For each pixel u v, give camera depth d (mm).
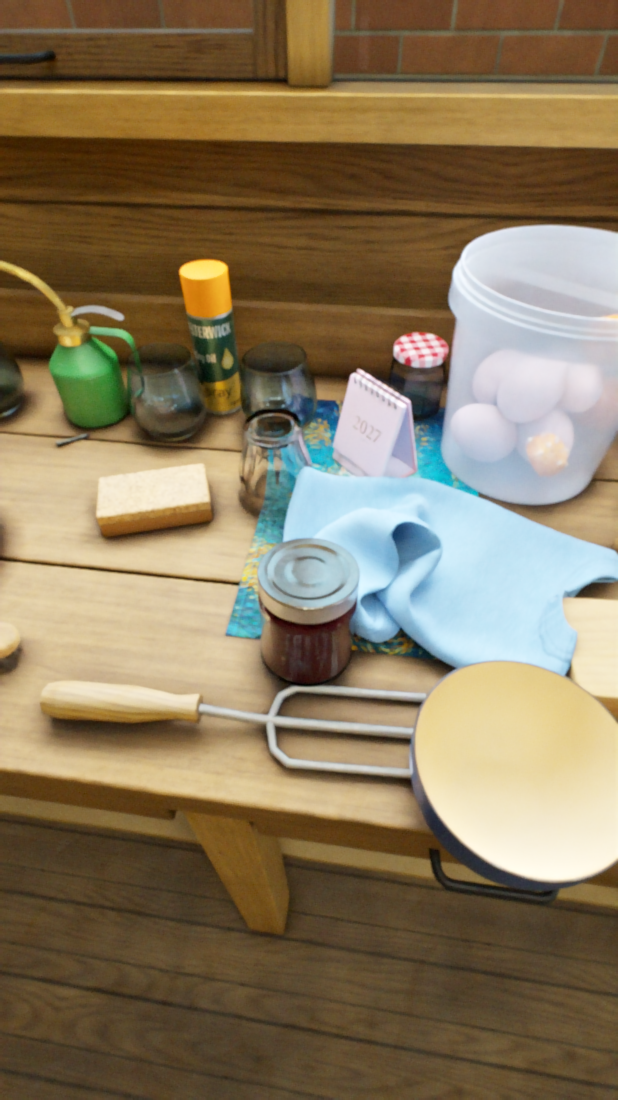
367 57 1311
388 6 1243
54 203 692
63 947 1058
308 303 740
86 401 653
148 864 1150
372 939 1059
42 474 626
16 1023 985
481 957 1038
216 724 426
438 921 1077
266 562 404
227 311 614
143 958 1044
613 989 1005
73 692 412
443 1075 932
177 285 747
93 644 475
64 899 1110
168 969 1033
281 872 896
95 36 560
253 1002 999
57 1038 970
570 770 370
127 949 1054
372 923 1076
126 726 426
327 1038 965
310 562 405
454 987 1010
